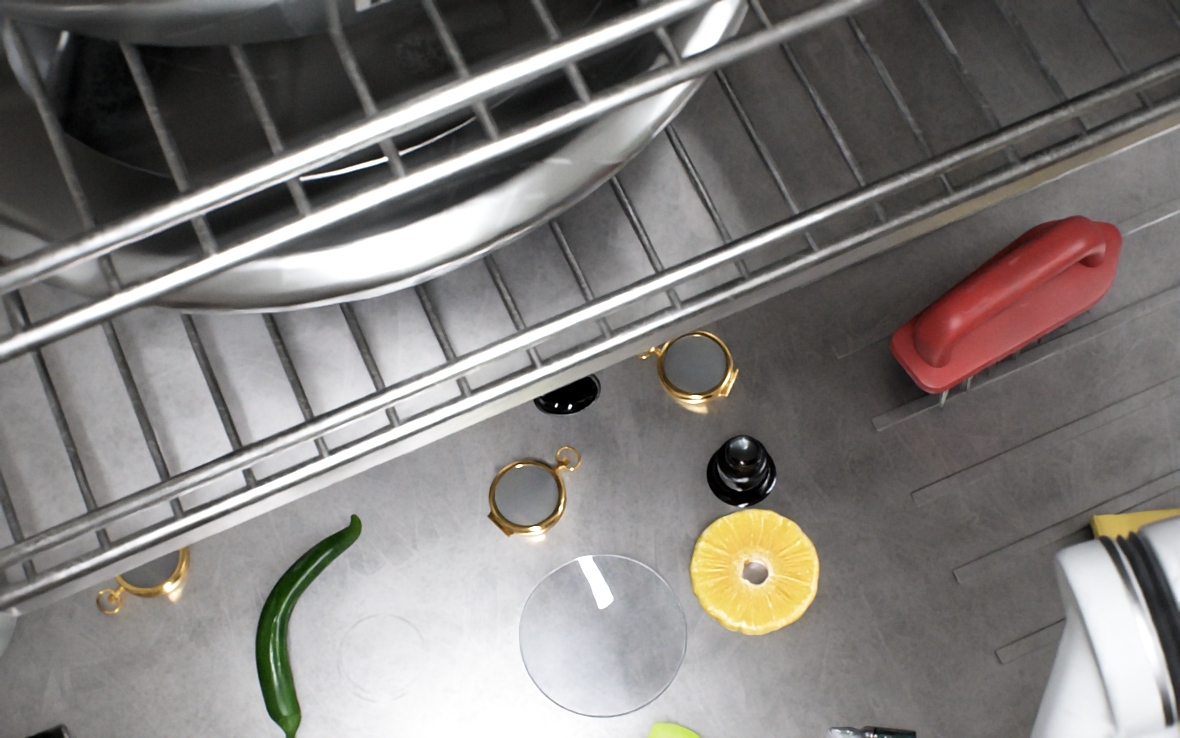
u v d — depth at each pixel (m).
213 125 0.705
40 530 0.696
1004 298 1.071
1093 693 0.540
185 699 1.100
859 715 1.076
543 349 0.711
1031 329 1.113
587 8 0.715
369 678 1.099
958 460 1.127
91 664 1.110
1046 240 1.081
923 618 1.094
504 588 1.114
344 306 0.678
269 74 0.712
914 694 1.079
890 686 1.081
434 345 0.714
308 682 1.100
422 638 1.105
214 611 1.118
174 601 1.121
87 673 1.109
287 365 0.671
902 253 1.177
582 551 1.119
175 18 0.453
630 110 0.603
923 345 1.086
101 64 0.717
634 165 0.737
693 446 1.139
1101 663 0.525
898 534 1.113
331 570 1.123
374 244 0.589
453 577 1.118
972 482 1.120
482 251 0.600
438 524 1.130
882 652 1.088
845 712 1.077
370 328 0.718
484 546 1.123
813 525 1.117
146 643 1.113
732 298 0.675
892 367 1.150
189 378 0.715
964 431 1.133
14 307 0.496
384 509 1.135
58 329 0.494
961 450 1.129
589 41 0.478
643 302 0.716
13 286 0.465
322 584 1.120
